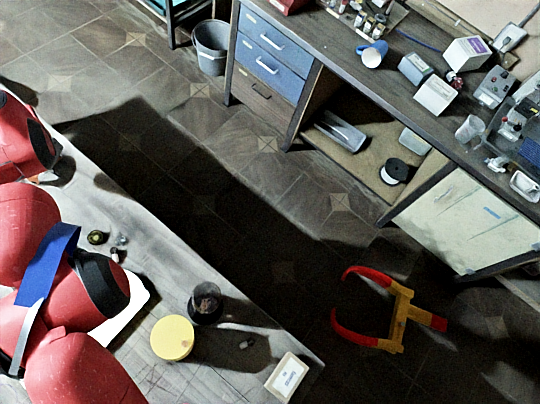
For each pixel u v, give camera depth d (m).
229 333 1.021
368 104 2.264
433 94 1.453
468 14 1.688
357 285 1.978
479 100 1.611
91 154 1.969
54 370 0.452
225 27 2.280
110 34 2.342
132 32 2.388
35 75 2.100
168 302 1.021
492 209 1.550
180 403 0.926
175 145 2.102
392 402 1.762
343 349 1.818
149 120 2.135
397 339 1.823
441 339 1.952
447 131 1.486
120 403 0.498
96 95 2.130
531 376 1.971
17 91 2.033
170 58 2.364
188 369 0.962
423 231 1.933
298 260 1.966
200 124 2.198
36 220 0.532
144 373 0.937
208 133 2.184
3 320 0.492
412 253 2.135
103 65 2.229
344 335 1.839
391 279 1.946
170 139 2.111
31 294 0.498
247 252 1.924
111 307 0.535
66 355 0.465
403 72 1.572
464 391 1.859
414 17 1.769
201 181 2.041
